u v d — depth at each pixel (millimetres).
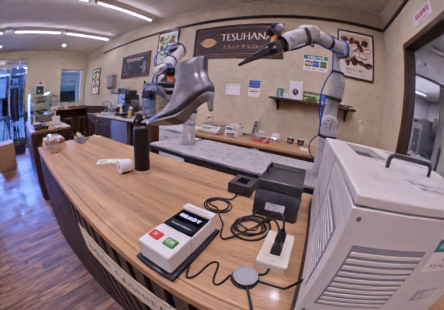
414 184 174
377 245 143
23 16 868
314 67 1882
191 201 600
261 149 1811
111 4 1703
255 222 516
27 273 525
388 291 133
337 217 203
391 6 936
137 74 3116
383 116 1578
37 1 801
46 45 2419
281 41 577
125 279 387
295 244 421
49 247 913
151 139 2469
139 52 3040
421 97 3256
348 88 1755
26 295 347
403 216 126
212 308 238
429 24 439
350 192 189
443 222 93
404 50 934
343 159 284
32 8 861
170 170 840
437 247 95
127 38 3153
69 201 502
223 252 387
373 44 1450
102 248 416
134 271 336
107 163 815
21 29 1120
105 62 3652
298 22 1818
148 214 492
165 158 998
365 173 216
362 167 245
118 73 3437
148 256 310
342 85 786
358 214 152
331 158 373
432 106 3077
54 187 667
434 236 100
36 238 909
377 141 1701
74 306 559
